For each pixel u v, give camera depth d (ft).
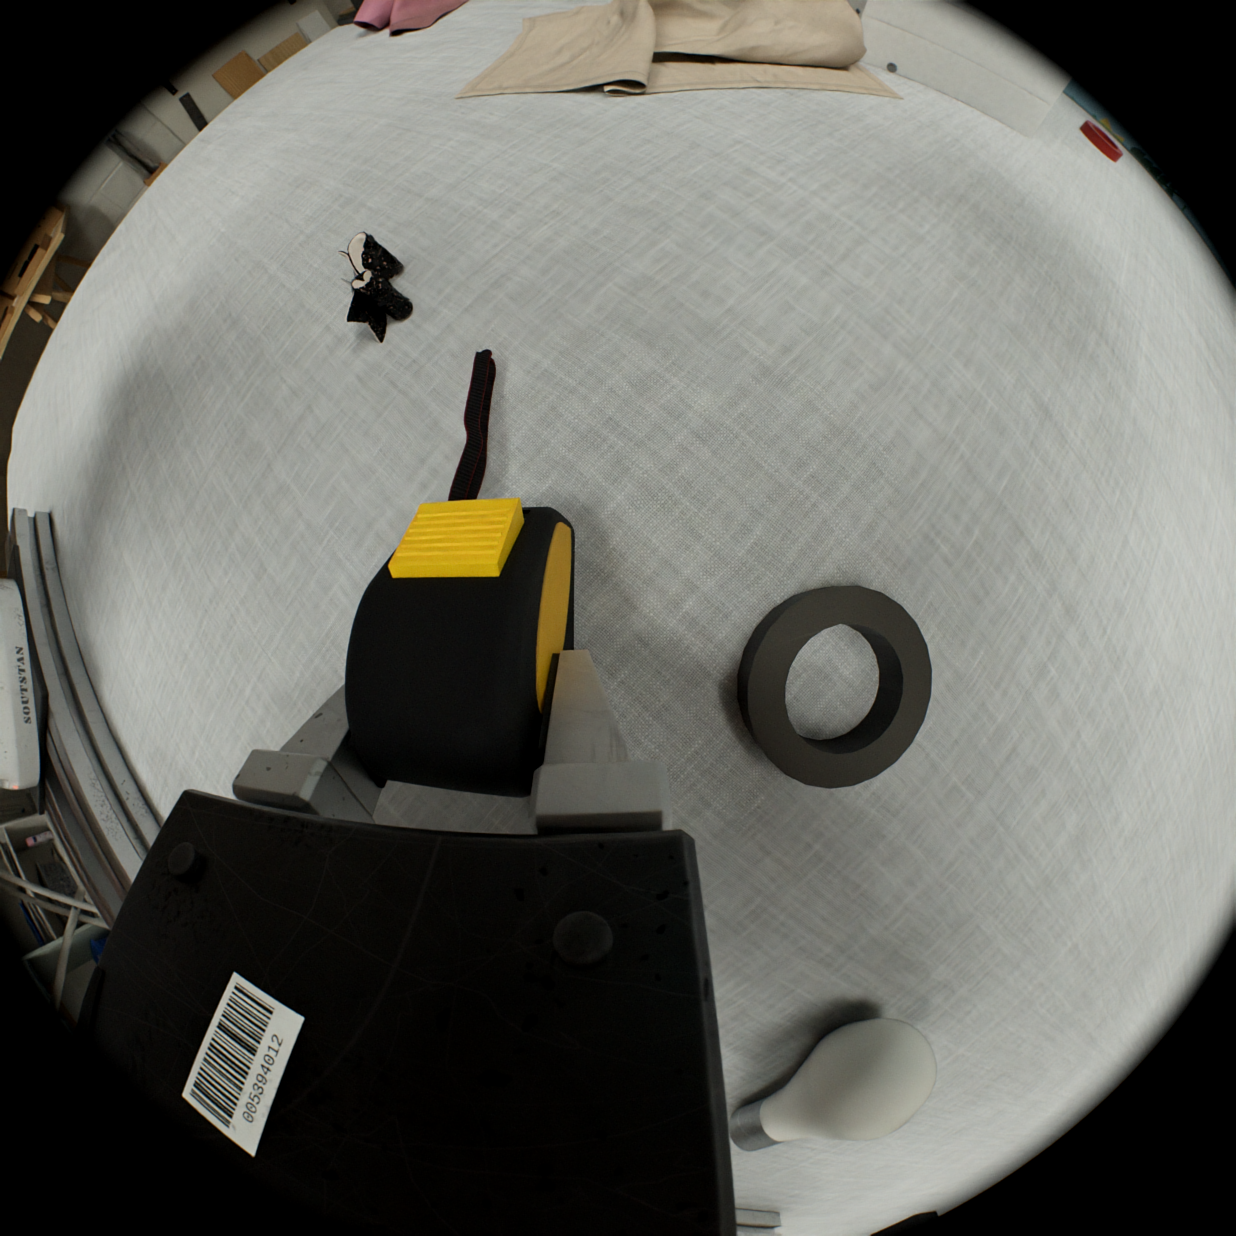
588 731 0.253
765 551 0.421
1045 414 0.392
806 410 0.419
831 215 0.417
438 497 0.448
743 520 0.423
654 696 0.428
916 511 0.409
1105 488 0.381
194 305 0.503
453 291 0.452
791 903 0.413
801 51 0.376
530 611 0.268
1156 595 0.368
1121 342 0.370
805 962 0.409
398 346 0.456
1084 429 0.384
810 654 0.417
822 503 0.417
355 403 0.459
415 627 0.246
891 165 0.407
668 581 0.428
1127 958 0.337
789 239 0.421
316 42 0.559
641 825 0.193
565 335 0.440
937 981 0.390
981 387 0.401
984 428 0.401
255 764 0.214
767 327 0.423
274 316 0.478
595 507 0.434
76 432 0.545
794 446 0.420
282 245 0.485
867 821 0.408
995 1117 0.342
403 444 0.452
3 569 2.362
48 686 0.398
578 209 0.442
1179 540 0.360
